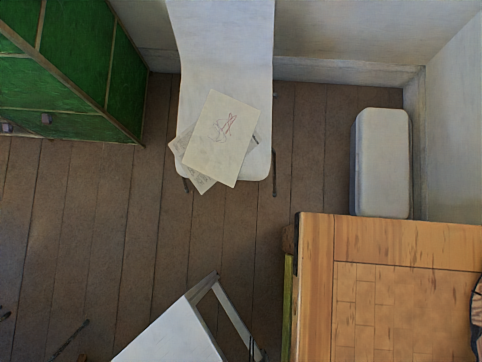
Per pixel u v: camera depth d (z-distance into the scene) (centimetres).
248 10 100.9
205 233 161.2
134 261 160.0
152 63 164.4
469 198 115.6
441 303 79.5
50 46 89.5
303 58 153.4
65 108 119.3
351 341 79.2
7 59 86.2
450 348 78.5
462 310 79.3
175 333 84.8
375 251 80.9
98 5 114.1
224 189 164.1
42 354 154.7
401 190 142.1
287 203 162.6
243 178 120.5
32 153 168.3
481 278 77.6
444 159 132.4
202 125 122.2
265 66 123.6
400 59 148.7
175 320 85.3
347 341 79.2
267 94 124.3
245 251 159.7
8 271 160.3
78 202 164.4
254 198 163.2
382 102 168.9
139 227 162.2
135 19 135.0
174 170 165.8
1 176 166.9
